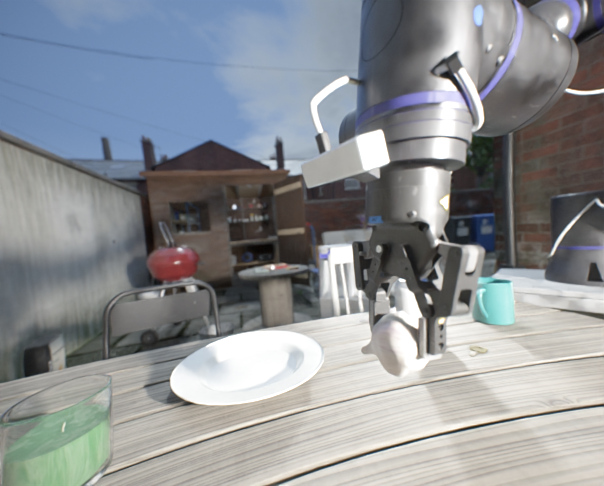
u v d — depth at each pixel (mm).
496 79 280
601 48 1865
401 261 266
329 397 427
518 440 345
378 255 292
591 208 938
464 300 242
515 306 811
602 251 935
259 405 422
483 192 9105
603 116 1846
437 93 232
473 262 229
